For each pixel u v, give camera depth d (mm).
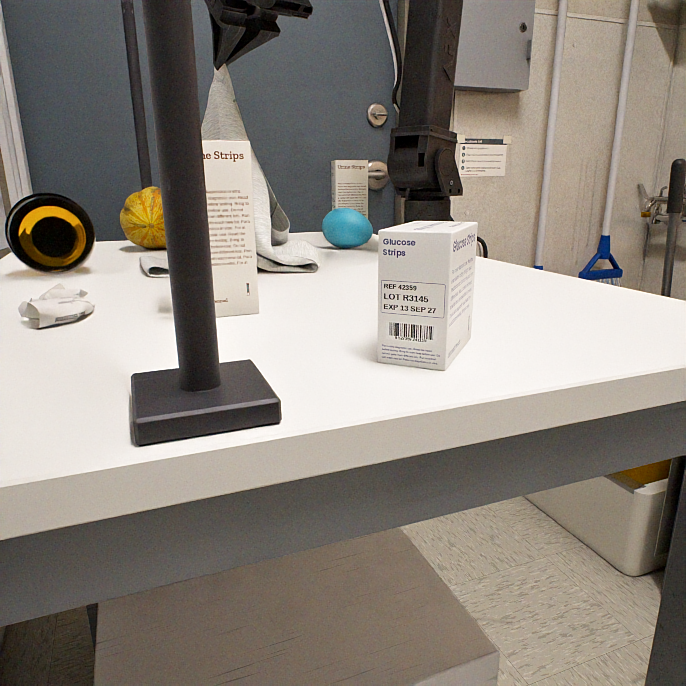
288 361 321
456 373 299
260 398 236
